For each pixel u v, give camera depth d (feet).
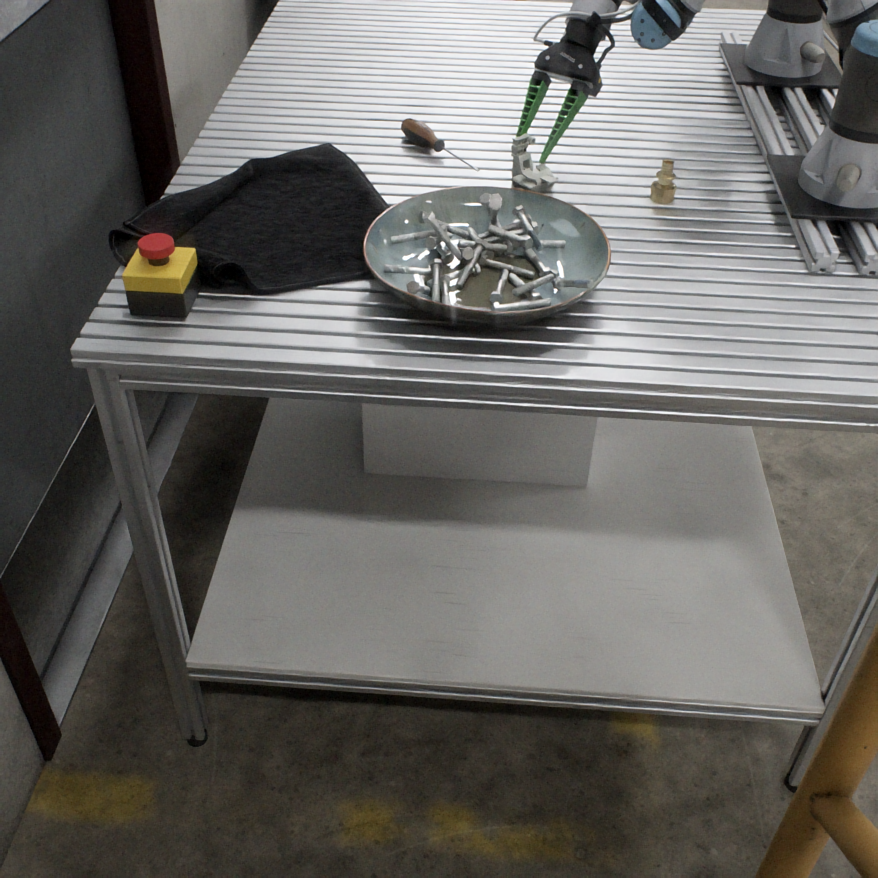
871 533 6.612
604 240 3.955
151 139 6.456
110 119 6.048
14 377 5.039
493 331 3.746
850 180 4.114
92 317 3.784
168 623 4.662
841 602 6.159
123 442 3.934
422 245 4.144
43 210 5.238
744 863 4.892
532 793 5.160
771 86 5.575
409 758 5.304
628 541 5.492
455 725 5.461
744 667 4.862
